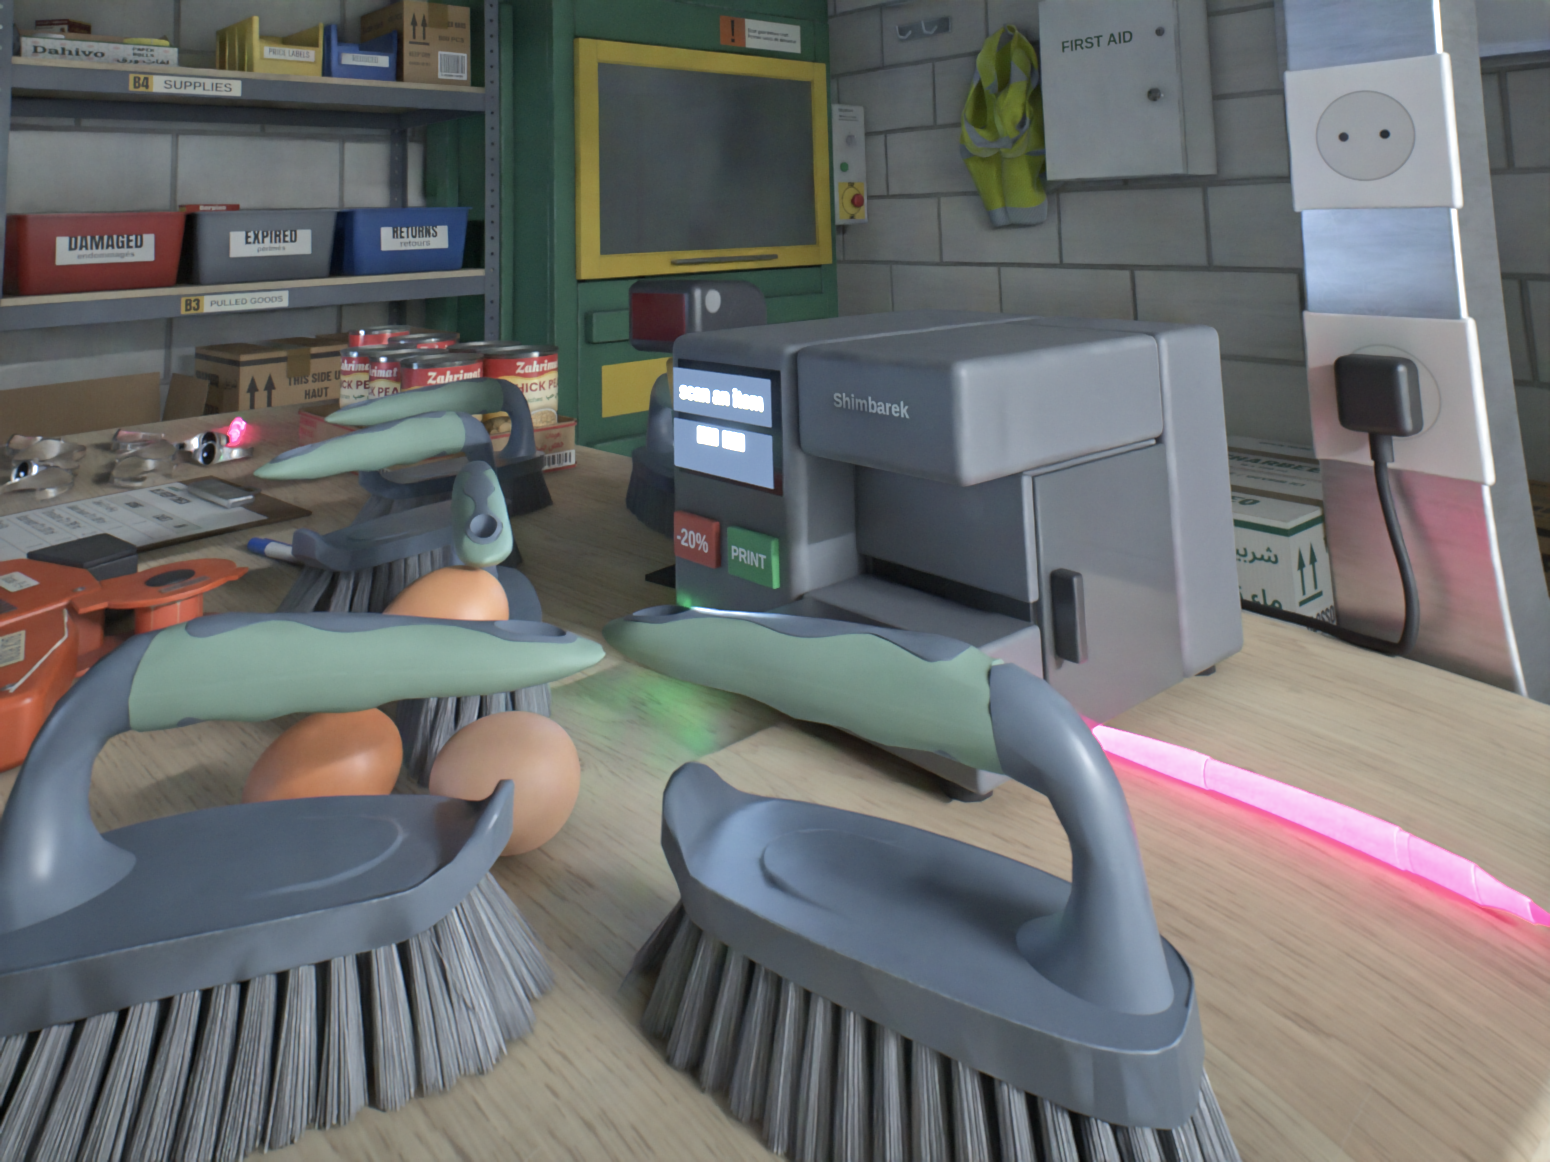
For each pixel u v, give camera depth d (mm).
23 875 353
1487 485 592
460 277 2642
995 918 314
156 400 2530
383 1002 332
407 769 496
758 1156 305
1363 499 632
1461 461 598
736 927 322
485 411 928
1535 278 2190
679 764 490
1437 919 402
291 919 332
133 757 530
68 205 2634
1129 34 2659
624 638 371
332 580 699
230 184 2860
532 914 393
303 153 2982
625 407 2724
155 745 539
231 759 518
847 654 330
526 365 1064
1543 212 2179
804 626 344
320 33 2509
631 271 2728
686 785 364
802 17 3234
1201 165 2598
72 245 2179
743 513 550
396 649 356
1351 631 617
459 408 907
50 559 717
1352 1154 320
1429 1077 345
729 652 349
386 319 3089
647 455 925
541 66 2711
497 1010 344
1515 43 2168
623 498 957
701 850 348
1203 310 2658
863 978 299
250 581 772
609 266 2687
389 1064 329
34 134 2605
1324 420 647
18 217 2134
